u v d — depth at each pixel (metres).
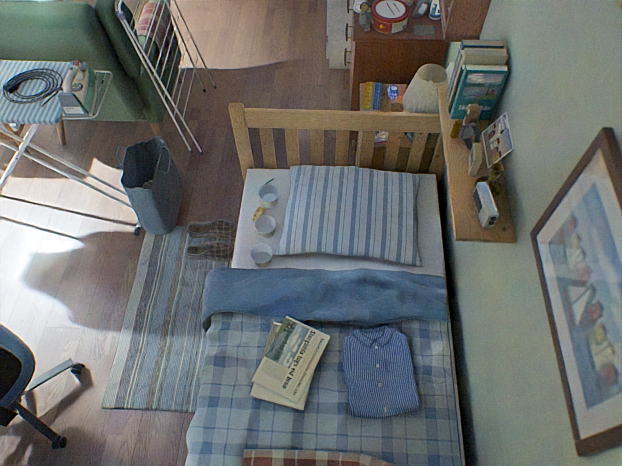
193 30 3.672
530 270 1.283
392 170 2.303
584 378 0.964
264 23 3.705
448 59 2.329
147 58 2.417
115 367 2.330
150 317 2.464
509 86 1.492
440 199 2.385
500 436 1.456
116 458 2.128
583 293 0.979
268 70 3.428
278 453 1.612
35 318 2.475
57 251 2.679
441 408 1.698
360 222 2.020
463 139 1.561
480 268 1.709
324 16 3.740
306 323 1.873
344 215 2.032
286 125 2.082
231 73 3.417
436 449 1.630
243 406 1.719
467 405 1.804
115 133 3.133
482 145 1.565
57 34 2.177
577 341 0.996
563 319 1.059
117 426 2.197
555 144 1.166
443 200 2.319
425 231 2.108
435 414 1.689
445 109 1.651
